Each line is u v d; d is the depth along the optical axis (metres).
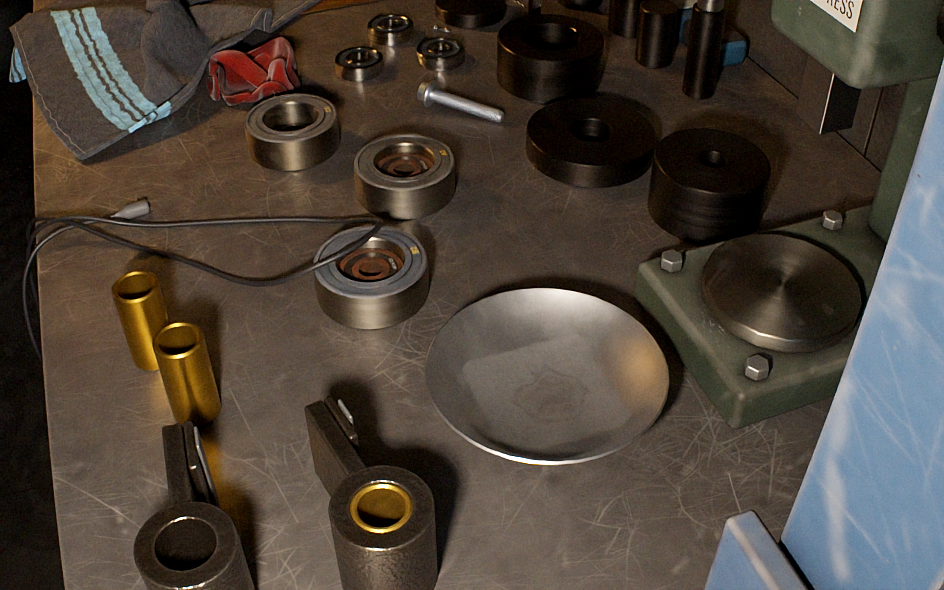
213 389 0.617
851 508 0.320
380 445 0.614
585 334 0.661
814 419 0.627
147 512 0.573
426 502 0.503
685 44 0.995
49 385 0.648
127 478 0.591
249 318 0.698
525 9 1.063
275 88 0.889
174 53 0.958
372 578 0.500
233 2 1.070
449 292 0.719
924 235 0.257
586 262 0.744
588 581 0.541
